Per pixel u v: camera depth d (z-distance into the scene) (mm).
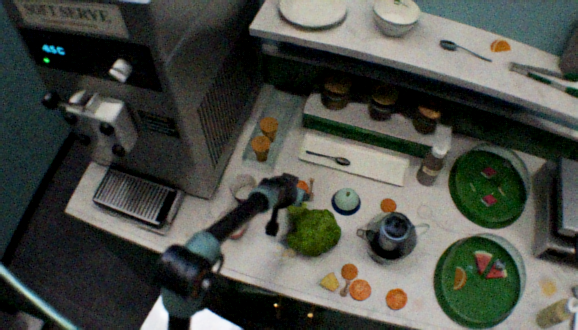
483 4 945
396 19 974
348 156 1286
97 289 1899
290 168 1266
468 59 942
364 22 998
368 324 1185
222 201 1204
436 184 1242
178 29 731
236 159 1280
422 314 1033
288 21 994
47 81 903
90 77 831
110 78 809
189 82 845
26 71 1799
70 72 838
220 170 1195
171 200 1139
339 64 1265
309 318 1125
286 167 1267
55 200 2155
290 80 1393
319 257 1120
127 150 932
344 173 1259
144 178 1173
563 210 985
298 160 1281
